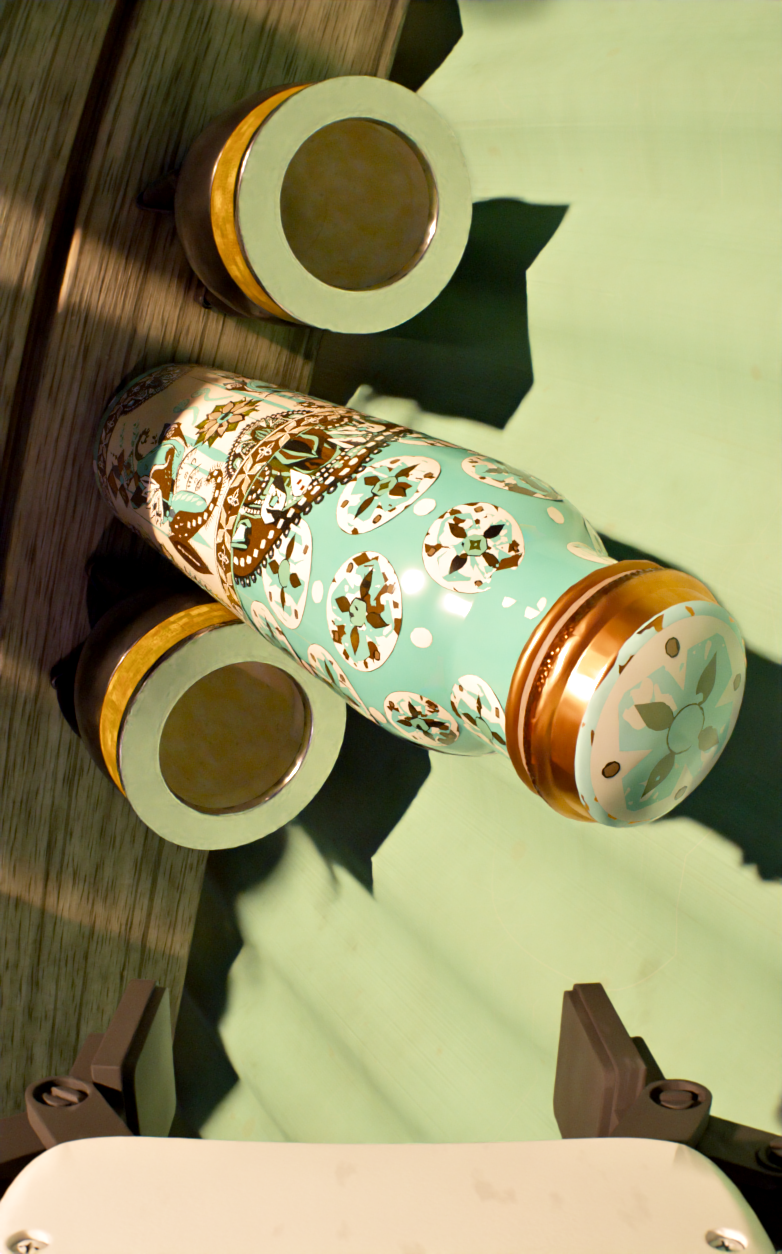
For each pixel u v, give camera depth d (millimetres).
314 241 376
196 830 359
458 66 401
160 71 351
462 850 385
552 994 330
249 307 332
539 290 350
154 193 343
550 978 334
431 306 408
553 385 365
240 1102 524
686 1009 296
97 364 384
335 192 370
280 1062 478
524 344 368
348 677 247
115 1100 160
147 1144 130
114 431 372
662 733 200
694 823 290
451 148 318
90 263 368
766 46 271
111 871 467
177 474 320
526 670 204
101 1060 161
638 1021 306
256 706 414
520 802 357
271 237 298
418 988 407
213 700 422
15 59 321
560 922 342
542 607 210
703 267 295
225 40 359
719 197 303
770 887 264
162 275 385
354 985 430
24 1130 149
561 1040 198
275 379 427
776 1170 138
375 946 432
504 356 382
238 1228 108
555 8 361
